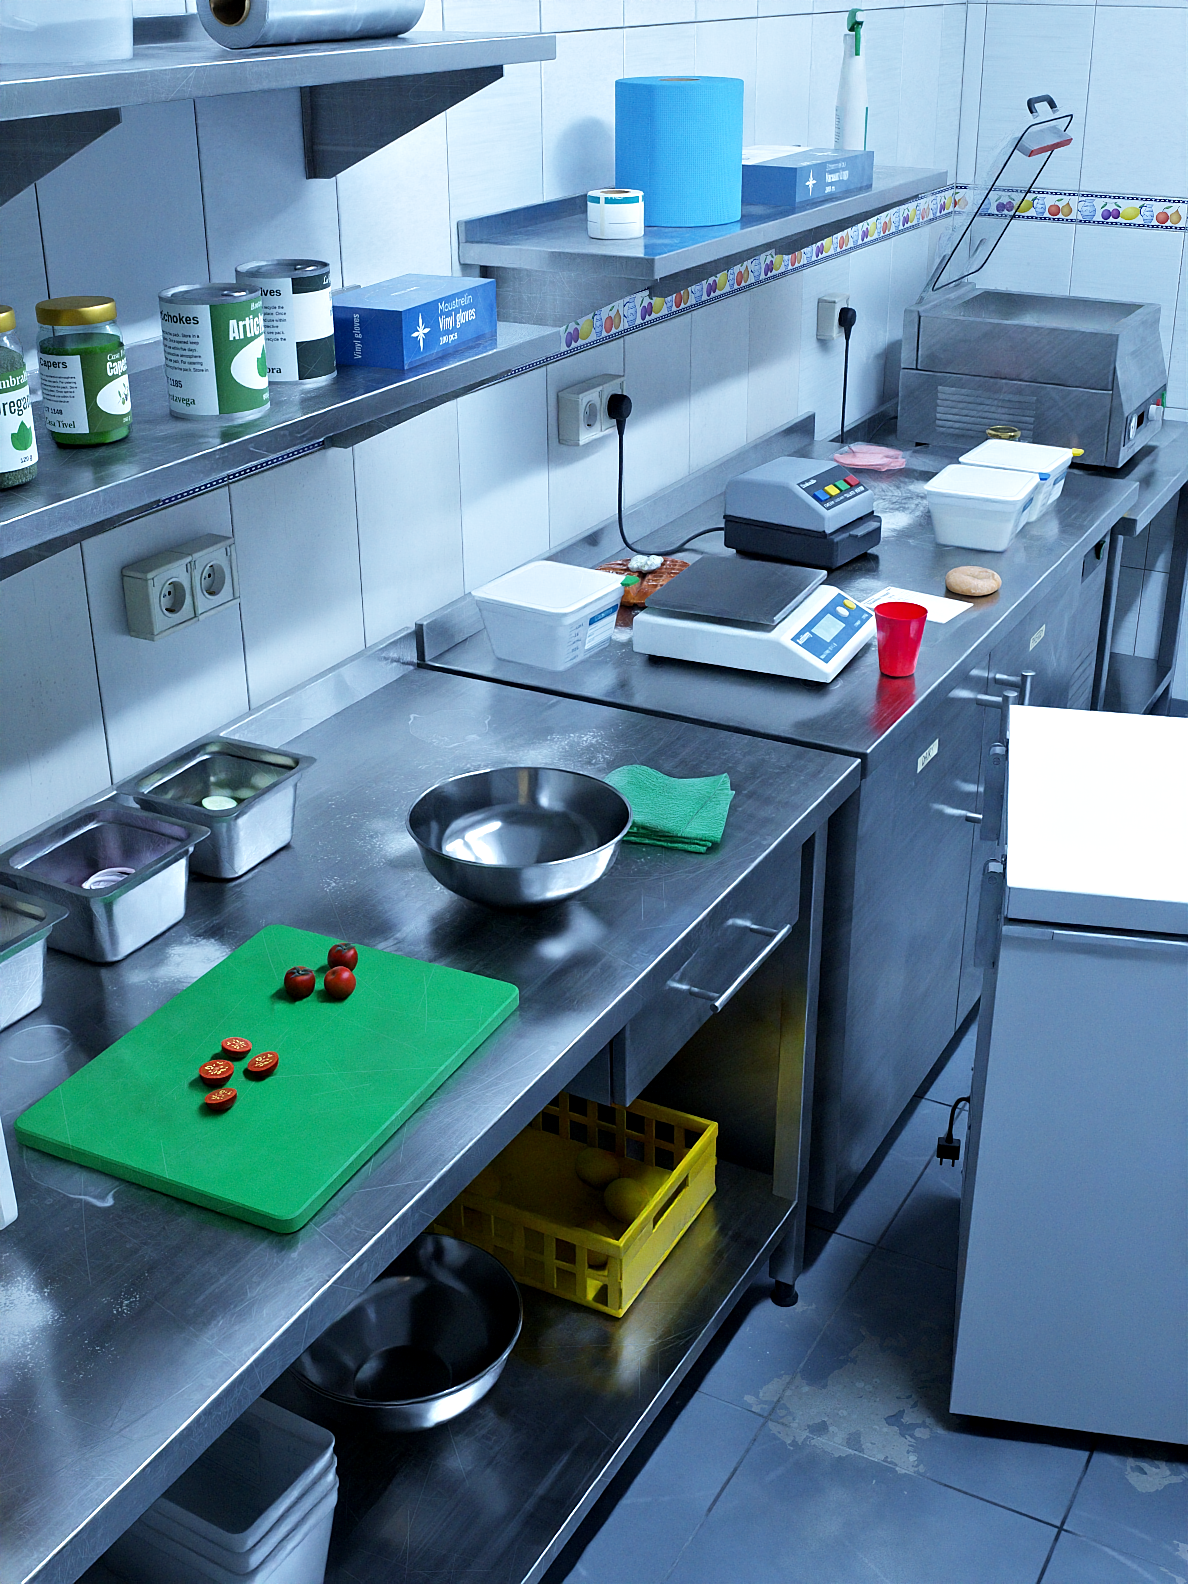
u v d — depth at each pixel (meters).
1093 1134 2.158
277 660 2.341
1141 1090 2.119
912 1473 2.344
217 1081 1.595
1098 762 2.340
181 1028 1.691
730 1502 2.302
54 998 1.775
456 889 1.875
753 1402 2.463
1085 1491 2.310
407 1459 2.112
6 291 1.814
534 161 2.640
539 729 2.376
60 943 1.841
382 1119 1.558
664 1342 2.290
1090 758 2.352
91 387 1.655
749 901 2.088
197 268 2.056
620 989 1.784
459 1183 1.549
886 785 2.426
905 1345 2.562
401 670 2.550
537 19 2.569
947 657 2.605
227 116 2.046
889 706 2.439
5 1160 1.402
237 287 1.812
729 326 3.348
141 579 2.037
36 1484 1.206
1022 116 4.170
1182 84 3.973
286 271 1.899
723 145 2.594
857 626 2.615
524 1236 2.452
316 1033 1.683
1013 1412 2.365
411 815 1.934
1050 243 4.250
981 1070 2.368
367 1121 1.556
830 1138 2.574
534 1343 2.290
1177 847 2.119
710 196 2.613
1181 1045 2.082
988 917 2.151
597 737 2.351
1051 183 4.196
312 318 1.896
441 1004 1.728
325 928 1.899
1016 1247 2.252
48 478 1.585
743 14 3.140
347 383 1.918
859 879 2.404
